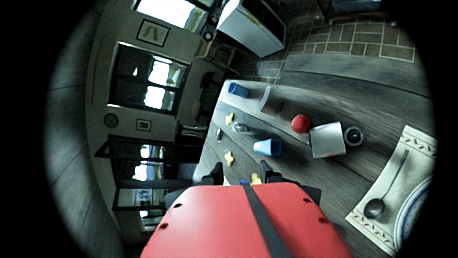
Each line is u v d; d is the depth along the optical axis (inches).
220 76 97.47
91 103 47.60
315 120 12.91
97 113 53.52
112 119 61.71
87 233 35.66
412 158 4.32
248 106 23.66
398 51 14.24
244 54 81.57
